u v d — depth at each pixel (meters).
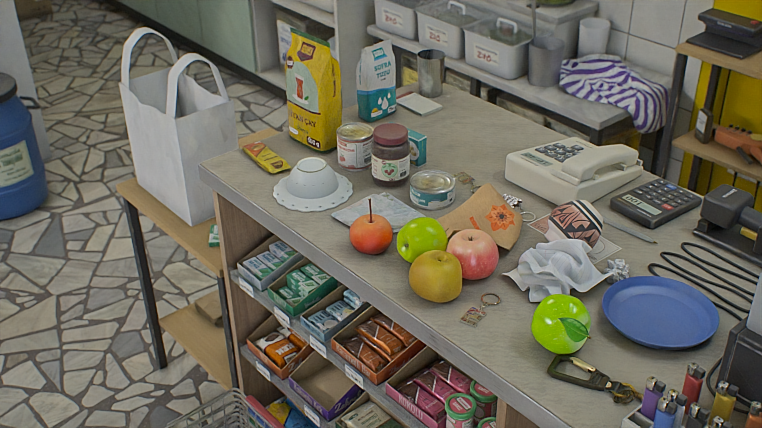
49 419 2.405
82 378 2.540
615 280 1.399
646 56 3.105
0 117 3.084
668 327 1.306
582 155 1.597
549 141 1.816
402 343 1.634
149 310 2.447
